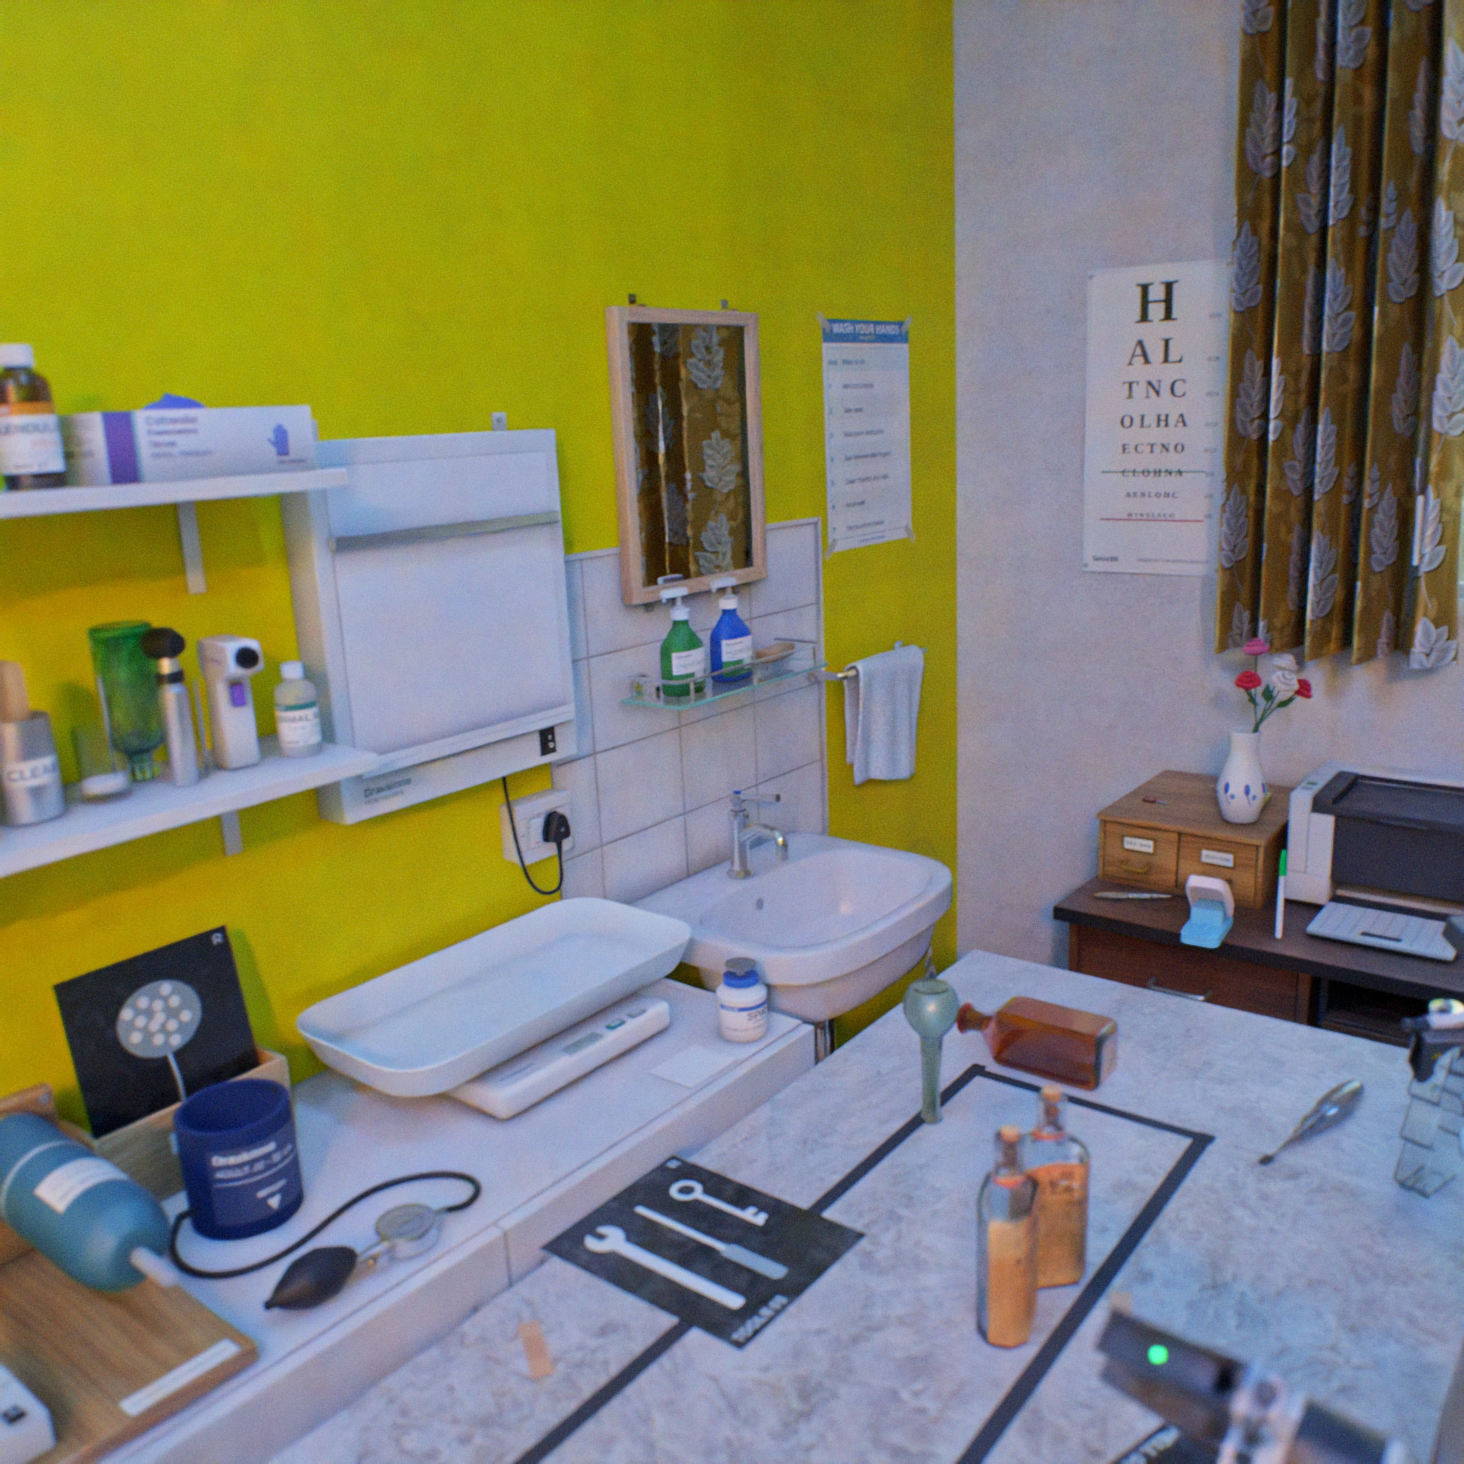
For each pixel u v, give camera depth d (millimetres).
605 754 2010
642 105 1906
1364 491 2086
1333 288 2067
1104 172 2425
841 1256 1222
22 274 1269
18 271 1265
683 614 1980
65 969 1386
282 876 1585
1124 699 2629
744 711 2274
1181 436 2436
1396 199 2005
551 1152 1456
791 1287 1181
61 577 1335
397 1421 1040
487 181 1702
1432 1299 1123
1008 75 2498
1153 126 2351
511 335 1765
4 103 1235
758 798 2126
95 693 1378
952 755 2887
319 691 1553
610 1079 1613
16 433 1162
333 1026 1621
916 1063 1581
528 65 1731
